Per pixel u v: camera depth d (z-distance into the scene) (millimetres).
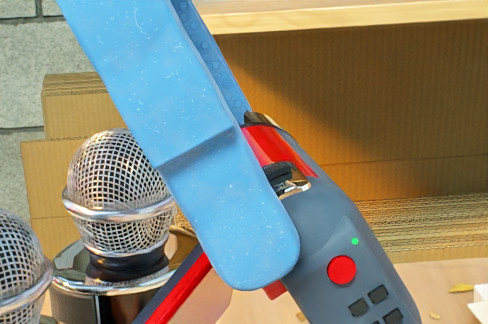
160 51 306
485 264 961
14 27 1996
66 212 1668
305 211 336
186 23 435
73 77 1817
